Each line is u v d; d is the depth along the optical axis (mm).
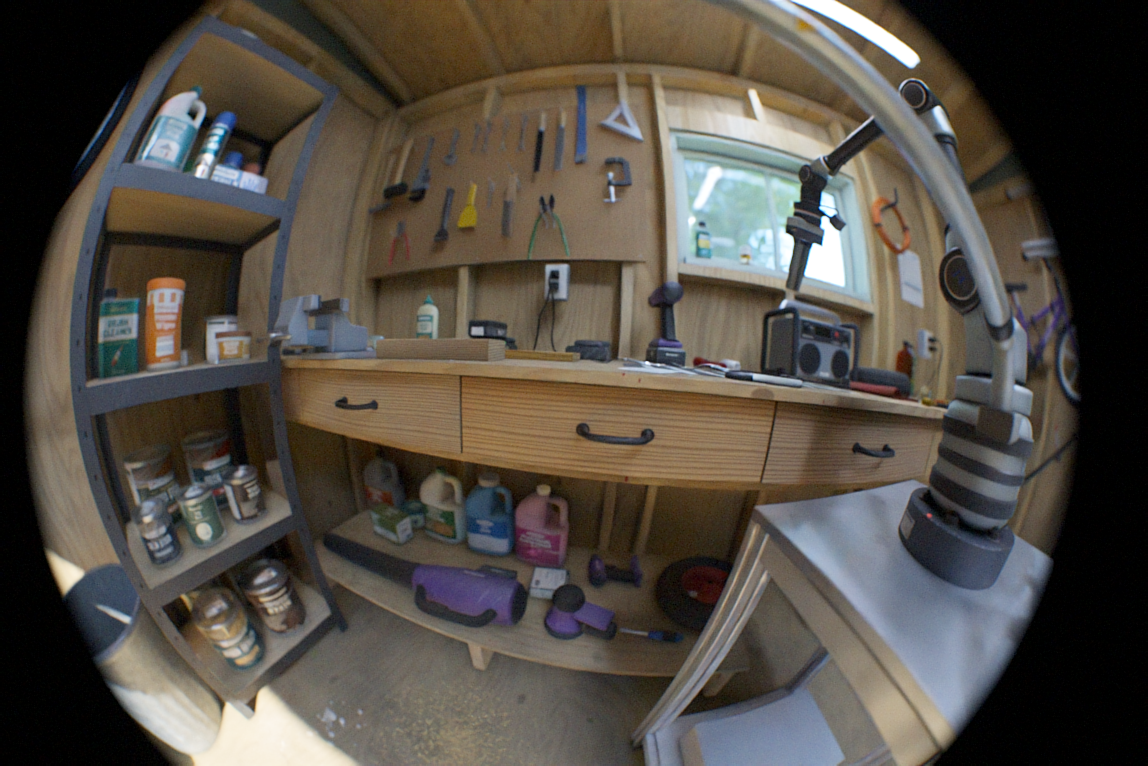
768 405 374
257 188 399
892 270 683
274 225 483
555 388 441
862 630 89
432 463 1299
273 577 502
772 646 612
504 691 572
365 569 789
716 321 954
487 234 970
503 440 472
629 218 860
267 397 634
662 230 943
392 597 700
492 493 981
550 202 853
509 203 864
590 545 1191
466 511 983
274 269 459
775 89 587
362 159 996
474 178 944
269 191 608
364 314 1181
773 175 802
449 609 650
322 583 614
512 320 1116
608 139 816
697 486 435
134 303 159
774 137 670
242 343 436
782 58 444
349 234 1094
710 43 543
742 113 739
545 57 814
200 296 473
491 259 981
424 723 415
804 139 627
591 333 1061
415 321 1210
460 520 1032
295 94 321
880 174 573
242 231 460
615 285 1015
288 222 455
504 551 984
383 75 740
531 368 413
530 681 616
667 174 821
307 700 338
